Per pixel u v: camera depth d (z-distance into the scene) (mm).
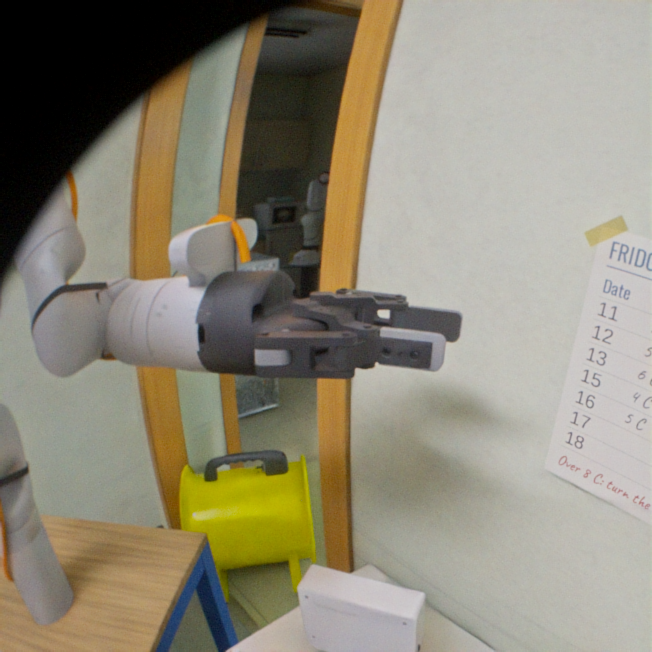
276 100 2922
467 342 438
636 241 311
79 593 566
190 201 1093
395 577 666
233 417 1686
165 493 1371
